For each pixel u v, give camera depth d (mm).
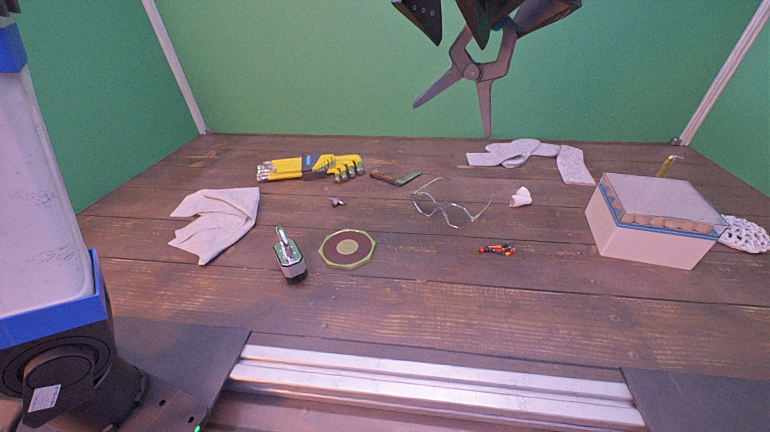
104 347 237
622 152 816
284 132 981
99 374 245
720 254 509
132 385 290
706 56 723
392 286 474
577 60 759
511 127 883
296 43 811
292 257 455
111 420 274
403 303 448
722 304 432
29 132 168
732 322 409
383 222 603
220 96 930
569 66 769
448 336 404
